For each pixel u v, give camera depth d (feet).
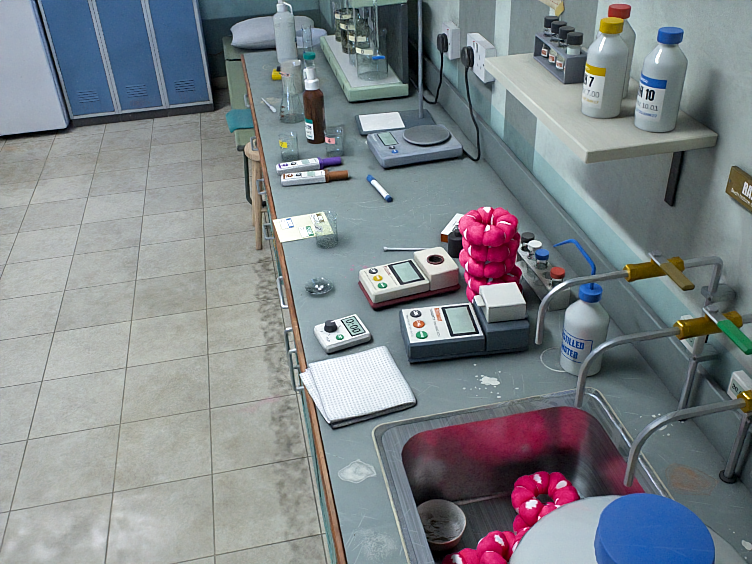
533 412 4.002
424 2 8.050
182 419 8.269
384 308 4.836
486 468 4.172
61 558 6.823
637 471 3.620
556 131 3.596
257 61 9.292
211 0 16.242
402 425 3.946
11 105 14.830
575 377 4.210
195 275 10.708
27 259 11.276
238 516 7.136
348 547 3.338
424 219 5.788
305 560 6.700
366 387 4.155
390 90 7.906
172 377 8.868
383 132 6.914
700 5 3.410
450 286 4.922
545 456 4.221
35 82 14.689
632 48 3.683
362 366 4.306
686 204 3.759
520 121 5.816
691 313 3.861
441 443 3.985
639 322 4.298
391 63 8.302
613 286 4.552
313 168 6.578
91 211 12.488
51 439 8.094
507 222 4.510
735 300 3.481
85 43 14.798
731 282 3.491
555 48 4.076
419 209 5.926
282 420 8.191
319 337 4.527
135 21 14.769
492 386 4.177
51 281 10.736
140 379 8.861
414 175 6.437
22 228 12.096
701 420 3.809
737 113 3.269
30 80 14.650
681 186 3.779
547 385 4.165
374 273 4.927
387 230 5.671
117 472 7.662
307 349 4.519
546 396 4.070
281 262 5.354
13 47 14.263
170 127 15.456
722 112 3.370
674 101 3.364
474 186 6.218
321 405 4.059
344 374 4.253
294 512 7.148
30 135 15.420
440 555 3.994
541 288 4.927
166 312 9.978
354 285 5.071
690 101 3.596
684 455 3.700
